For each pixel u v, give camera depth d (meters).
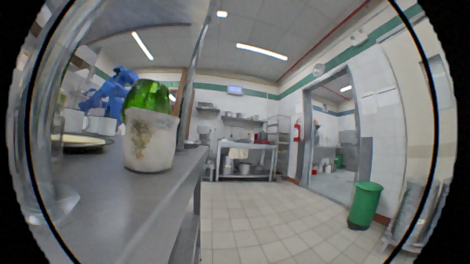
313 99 3.434
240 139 2.609
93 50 0.844
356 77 0.901
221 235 0.726
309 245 0.514
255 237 0.710
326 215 0.847
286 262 0.411
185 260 0.202
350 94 2.754
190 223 0.400
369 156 0.733
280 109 3.020
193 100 2.749
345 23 0.799
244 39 1.781
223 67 2.805
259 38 1.707
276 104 3.139
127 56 1.937
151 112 0.088
